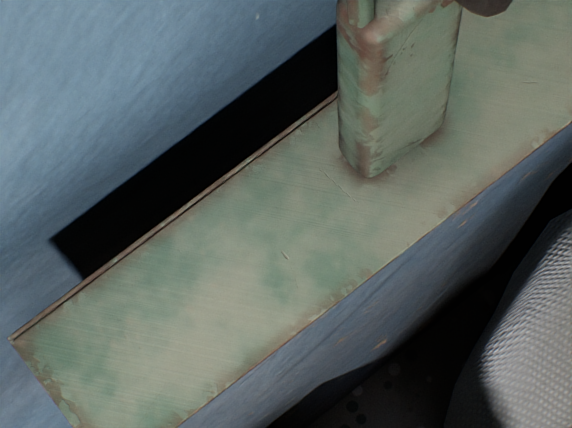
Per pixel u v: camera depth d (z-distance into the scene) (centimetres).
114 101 40.7
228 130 49.4
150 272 42.4
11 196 41.3
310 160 43.1
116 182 46.1
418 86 38.4
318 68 50.5
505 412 107.5
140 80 40.7
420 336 133.1
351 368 119.4
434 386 132.1
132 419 41.3
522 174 98.2
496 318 115.4
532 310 102.1
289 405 112.6
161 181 49.0
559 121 43.2
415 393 132.0
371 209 42.7
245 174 43.1
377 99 37.2
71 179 43.3
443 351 132.8
